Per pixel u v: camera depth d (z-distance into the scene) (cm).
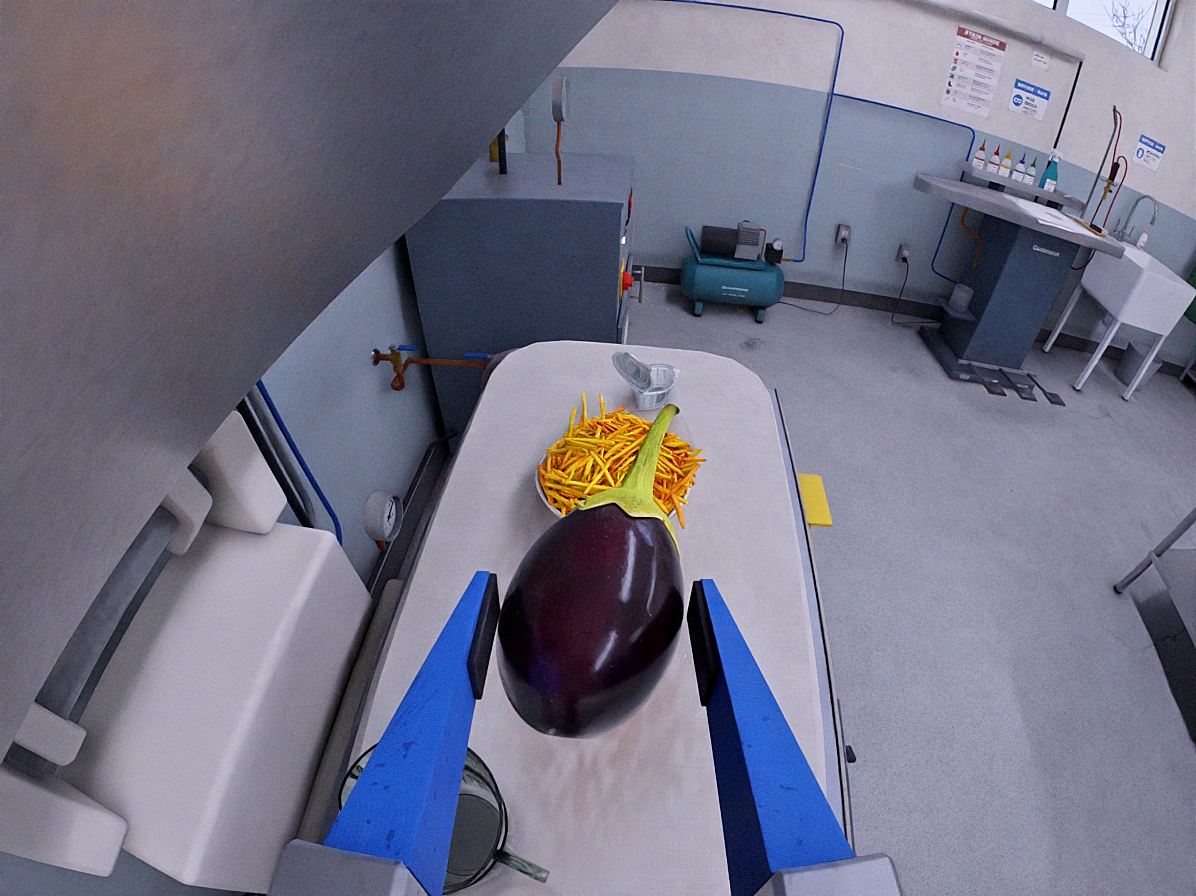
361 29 10.3
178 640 42.6
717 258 251.6
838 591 151.5
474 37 18.7
